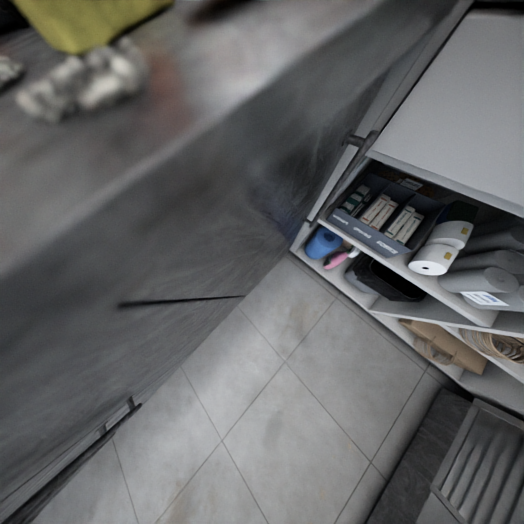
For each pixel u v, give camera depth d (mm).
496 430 436
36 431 120
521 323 281
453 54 134
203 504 602
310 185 224
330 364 711
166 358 314
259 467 618
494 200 186
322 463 596
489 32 118
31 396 87
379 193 412
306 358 734
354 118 168
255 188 114
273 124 60
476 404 492
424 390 632
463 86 141
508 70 123
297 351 750
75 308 50
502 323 301
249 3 79
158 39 79
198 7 93
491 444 422
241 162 61
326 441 618
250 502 586
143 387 348
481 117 146
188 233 67
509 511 349
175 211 53
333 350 730
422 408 613
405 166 225
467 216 371
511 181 159
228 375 754
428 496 465
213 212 70
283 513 563
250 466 623
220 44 62
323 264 768
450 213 380
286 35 55
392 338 714
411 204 403
